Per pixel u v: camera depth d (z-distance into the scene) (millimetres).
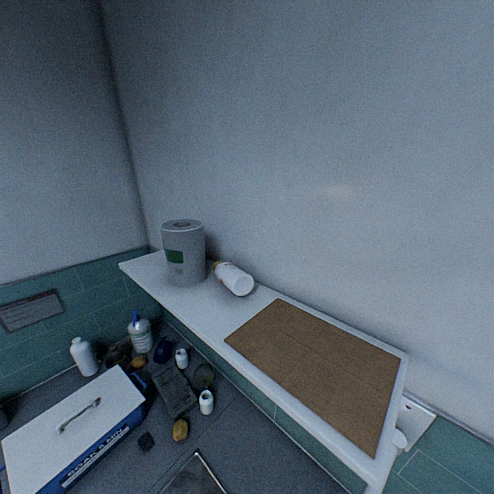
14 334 728
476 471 341
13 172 614
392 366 324
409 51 246
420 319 329
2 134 578
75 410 650
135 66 609
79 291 834
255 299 478
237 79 405
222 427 711
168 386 804
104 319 945
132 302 1020
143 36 544
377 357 338
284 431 701
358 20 266
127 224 894
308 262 433
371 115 288
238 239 555
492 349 283
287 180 404
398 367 322
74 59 632
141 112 666
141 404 685
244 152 450
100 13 639
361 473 221
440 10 222
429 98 247
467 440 335
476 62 217
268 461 633
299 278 462
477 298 276
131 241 930
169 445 665
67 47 614
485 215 248
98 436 590
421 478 413
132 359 944
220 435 691
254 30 354
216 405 774
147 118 655
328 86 310
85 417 633
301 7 301
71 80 641
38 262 720
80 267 811
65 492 563
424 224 288
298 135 362
